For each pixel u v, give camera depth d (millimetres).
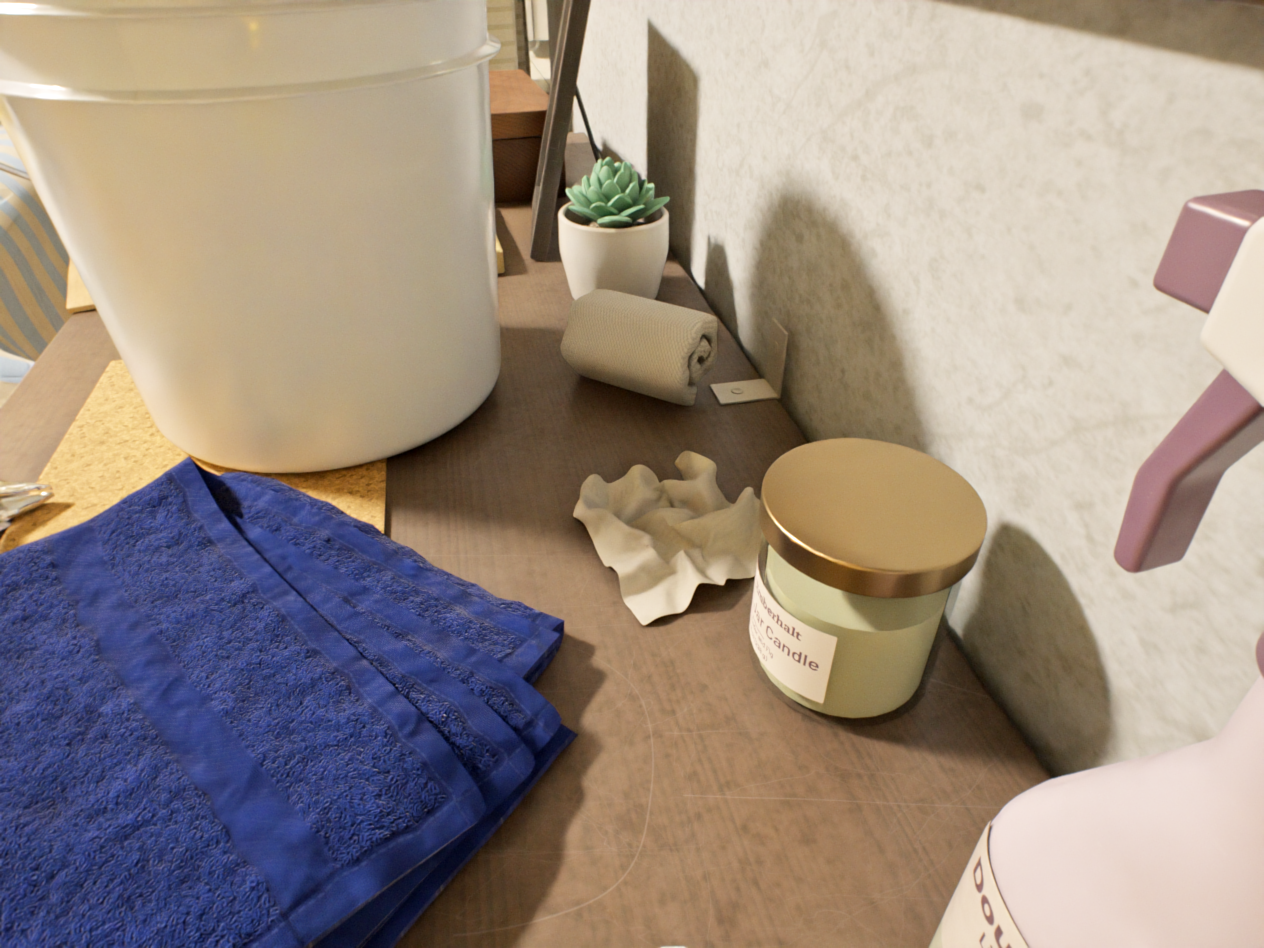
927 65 333
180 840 238
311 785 252
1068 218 268
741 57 529
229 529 350
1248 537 220
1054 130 269
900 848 274
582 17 592
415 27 342
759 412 500
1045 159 275
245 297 366
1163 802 149
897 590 264
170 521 355
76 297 625
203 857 234
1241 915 136
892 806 286
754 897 261
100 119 318
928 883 264
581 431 482
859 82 387
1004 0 284
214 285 361
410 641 314
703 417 495
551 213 675
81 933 219
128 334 396
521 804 287
